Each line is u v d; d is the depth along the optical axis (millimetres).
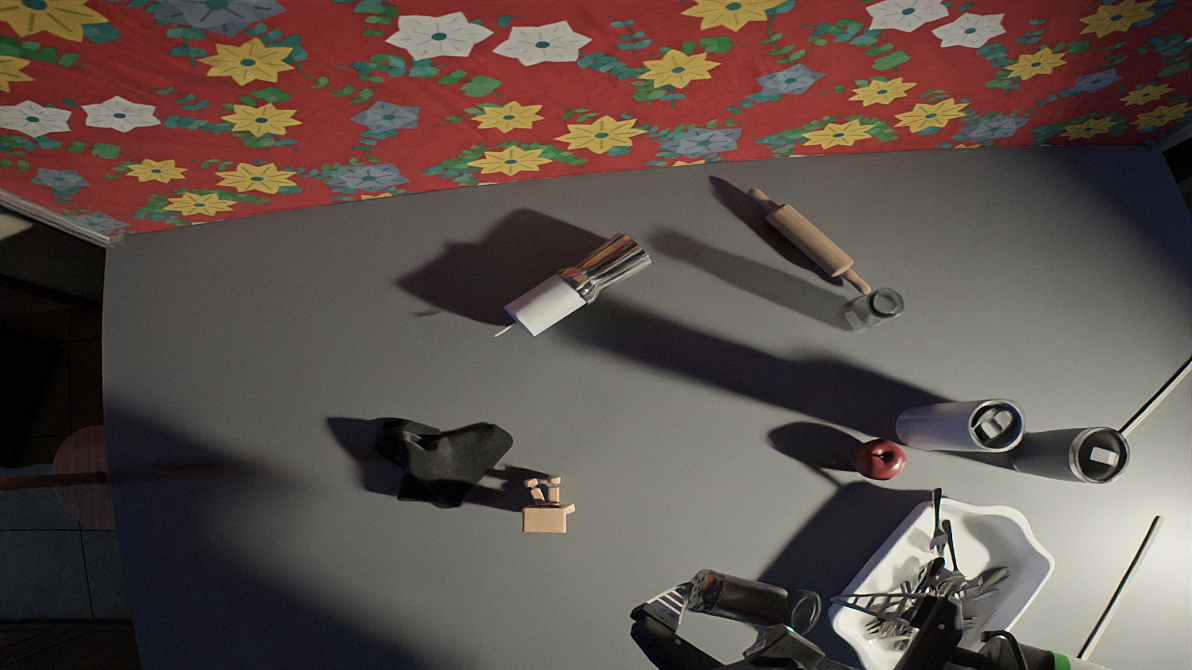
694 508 873
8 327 1679
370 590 842
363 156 835
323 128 740
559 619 834
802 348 928
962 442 722
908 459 888
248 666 806
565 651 822
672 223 974
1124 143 1013
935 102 832
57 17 436
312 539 859
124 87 565
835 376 918
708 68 709
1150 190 999
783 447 894
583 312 941
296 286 951
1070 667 466
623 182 991
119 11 449
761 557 855
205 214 944
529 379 917
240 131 710
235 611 828
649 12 588
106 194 803
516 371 920
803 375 919
